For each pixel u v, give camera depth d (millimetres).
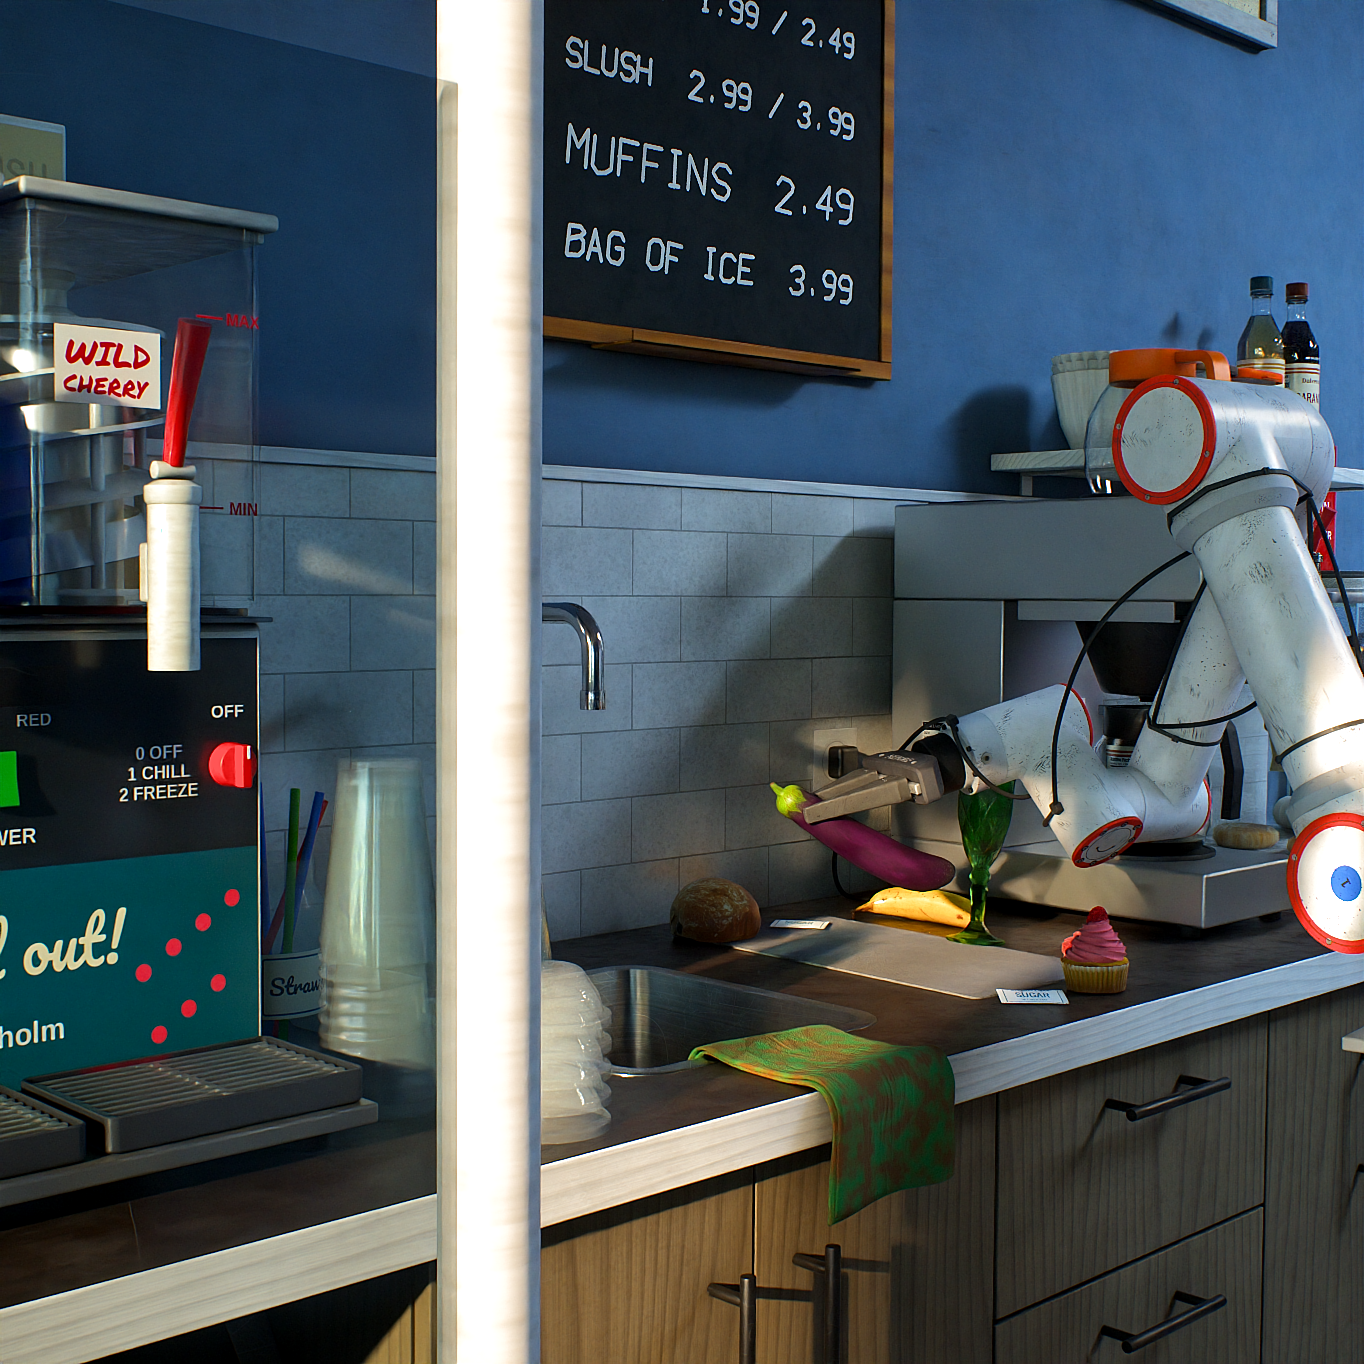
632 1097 1414
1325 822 1556
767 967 1908
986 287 2552
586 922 2071
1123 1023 1722
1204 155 2925
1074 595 2161
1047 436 2662
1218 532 1657
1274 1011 1965
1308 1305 2042
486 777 450
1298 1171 2015
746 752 2238
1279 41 3074
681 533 2150
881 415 2409
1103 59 2726
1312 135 3160
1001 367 2581
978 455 2552
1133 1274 1794
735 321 2195
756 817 2254
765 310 2229
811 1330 1472
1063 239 2672
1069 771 1881
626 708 2101
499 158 444
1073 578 2162
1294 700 1597
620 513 2084
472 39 443
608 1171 1283
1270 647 1616
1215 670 1857
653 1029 1879
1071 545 2162
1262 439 1668
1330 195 3210
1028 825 2285
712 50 2153
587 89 2025
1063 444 2689
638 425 2117
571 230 2017
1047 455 2497
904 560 2340
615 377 2091
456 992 454
